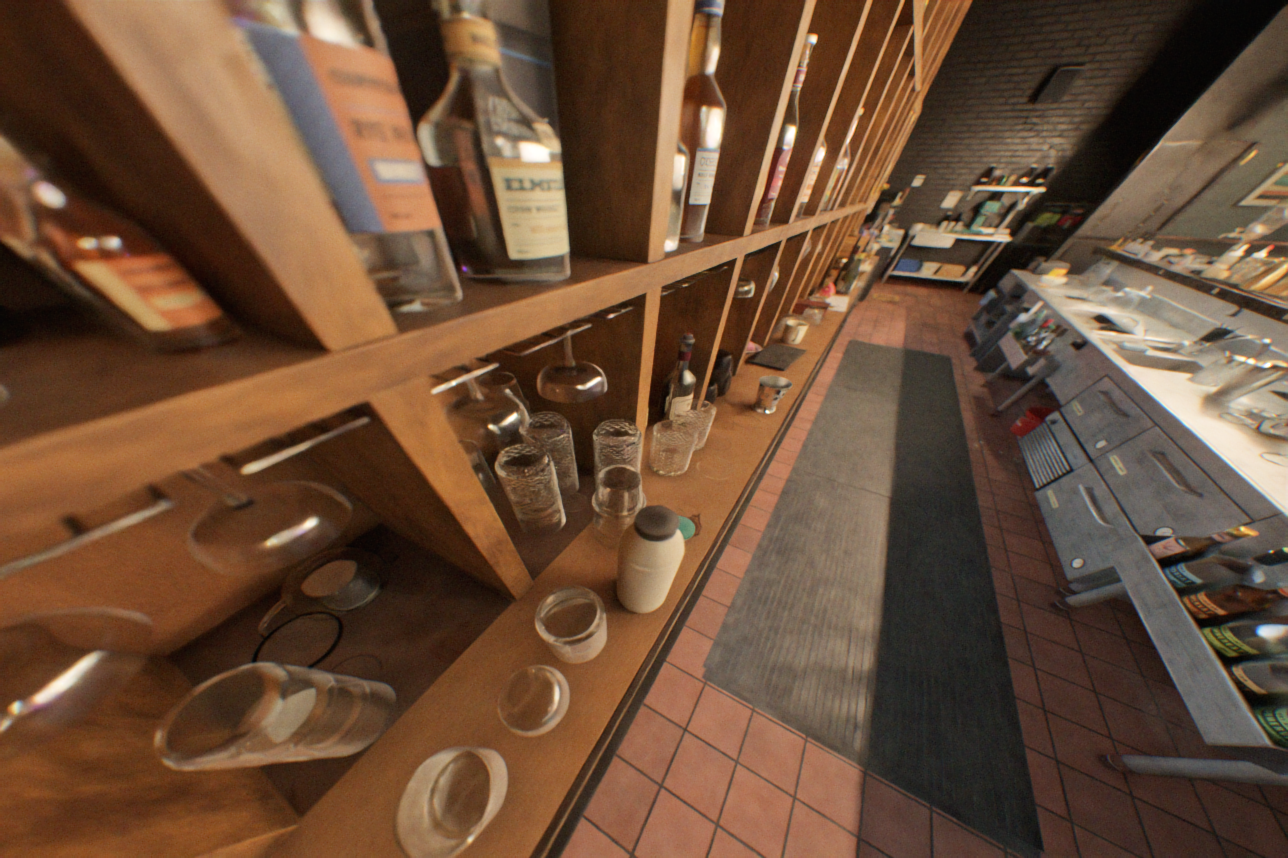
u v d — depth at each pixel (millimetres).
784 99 499
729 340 1126
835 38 625
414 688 456
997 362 3032
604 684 465
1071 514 1448
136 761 311
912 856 853
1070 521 1435
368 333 197
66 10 99
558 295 302
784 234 842
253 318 207
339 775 389
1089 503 1347
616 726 430
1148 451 1243
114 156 147
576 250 438
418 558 610
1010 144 4635
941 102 4659
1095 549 1282
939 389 2825
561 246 306
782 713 1075
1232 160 3011
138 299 159
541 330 305
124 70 107
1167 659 865
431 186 355
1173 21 3640
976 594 1403
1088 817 913
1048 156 4562
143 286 157
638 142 329
